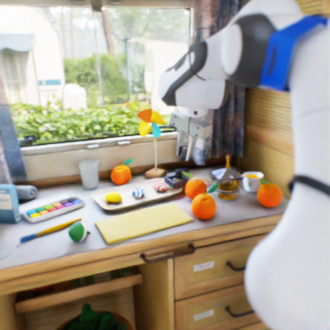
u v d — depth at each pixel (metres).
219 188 1.087
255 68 0.476
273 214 0.981
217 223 0.937
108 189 1.141
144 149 1.290
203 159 1.255
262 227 0.972
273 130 1.178
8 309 1.010
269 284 0.370
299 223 0.390
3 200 0.949
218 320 1.045
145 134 1.212
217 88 0.873
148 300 1.206
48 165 1.195
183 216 0.958
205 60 0.700
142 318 1.352
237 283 1.018
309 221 0.383
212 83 0.870
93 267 0.836
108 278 1.257
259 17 0.481
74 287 1.217
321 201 0.383
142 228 0.904
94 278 1.260
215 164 1.410
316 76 0.409
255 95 1.252
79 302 1.409
